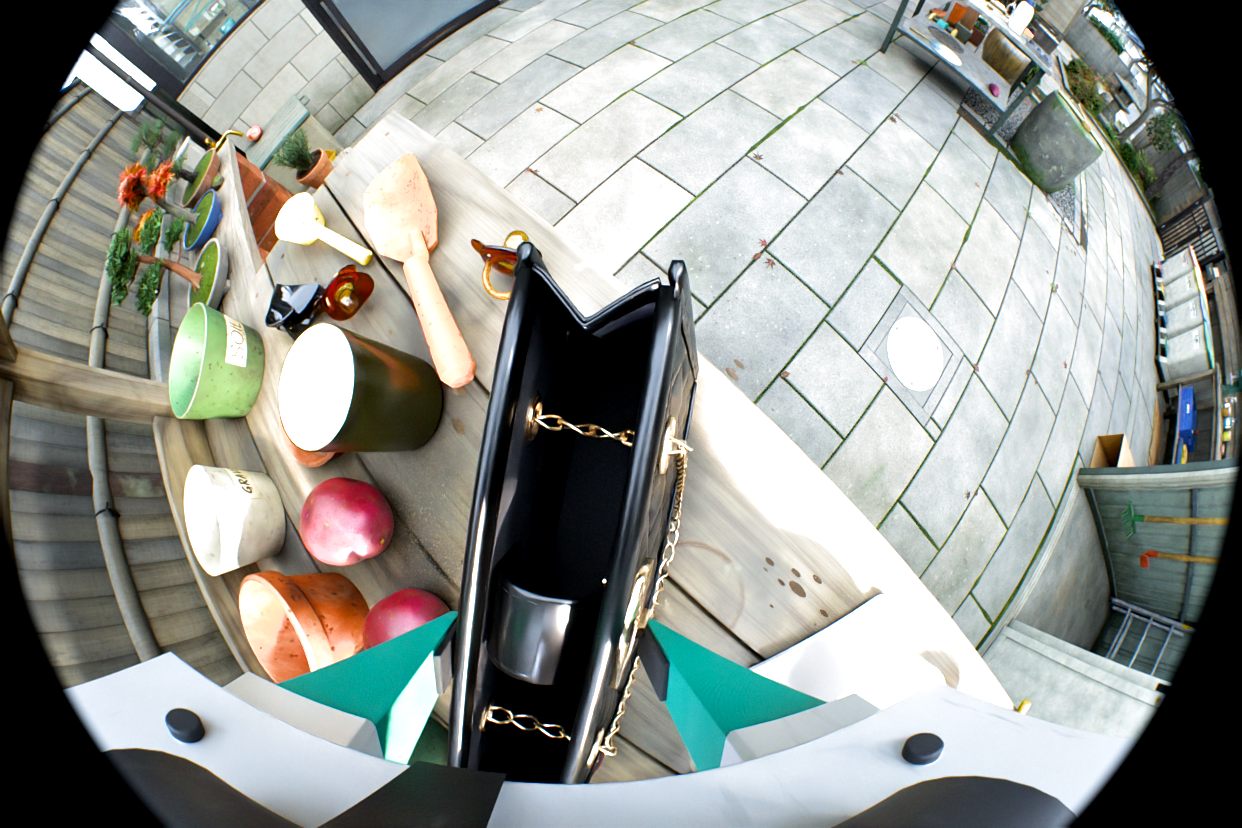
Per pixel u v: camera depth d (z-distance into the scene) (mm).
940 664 200
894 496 985
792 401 1069
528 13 1518
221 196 474
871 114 1183
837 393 1055
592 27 1422
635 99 1297
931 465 978
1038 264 991
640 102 1292
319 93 1265
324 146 1250
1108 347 850
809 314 1099
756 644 231
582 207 1239
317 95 1264
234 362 271
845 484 1014
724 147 1219
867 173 1144
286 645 207
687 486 255
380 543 231
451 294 297
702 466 255
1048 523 839
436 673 74
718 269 1152
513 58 1438
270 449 303
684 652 88
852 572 230
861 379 1050
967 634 842
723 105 1252
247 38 645
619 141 1268
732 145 1217
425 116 1438
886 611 214
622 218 1215
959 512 935
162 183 268
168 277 506
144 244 237
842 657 182
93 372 136
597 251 1206
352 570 273
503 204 304
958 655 198
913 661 149
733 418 258
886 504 986
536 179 1280
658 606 245
